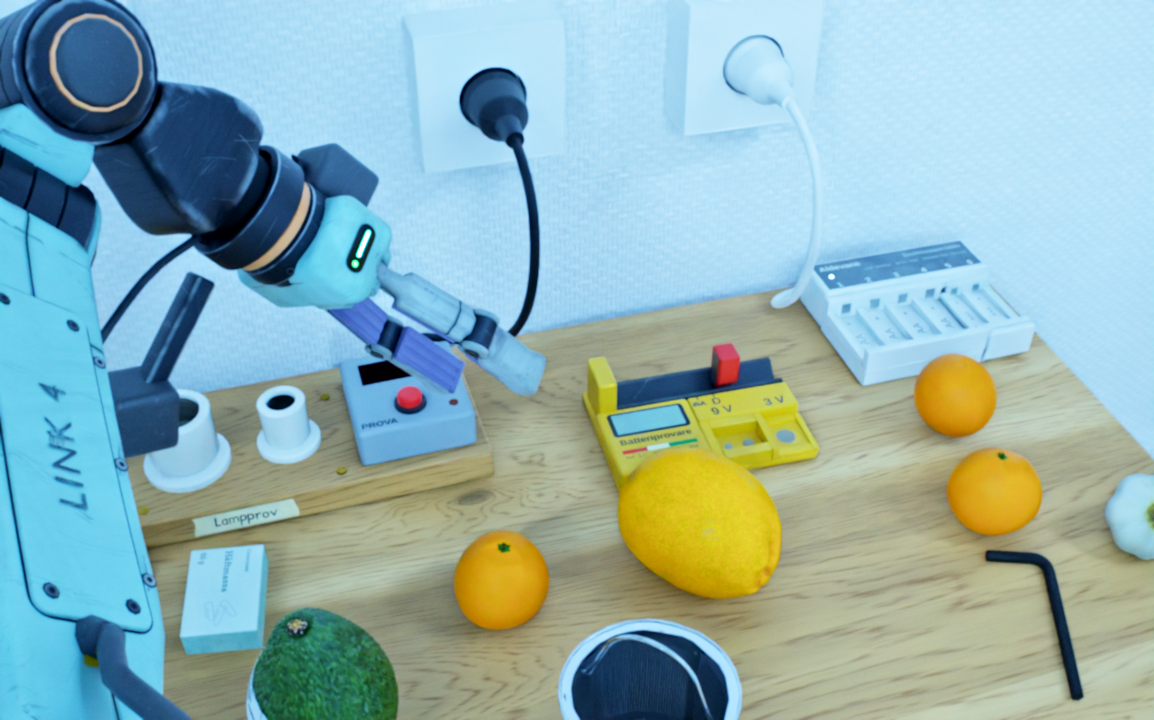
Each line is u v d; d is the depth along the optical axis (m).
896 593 0.626
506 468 0.705
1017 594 0.623
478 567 0.583
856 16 0.740
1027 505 0.629
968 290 0.813
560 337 0.803
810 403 0.748
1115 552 0.645
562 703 0.490
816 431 0.727
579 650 0.511
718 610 0.619
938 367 0.698
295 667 0.488
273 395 0.678
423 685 0.584
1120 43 0.811
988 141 0.835
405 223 0.744
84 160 0.345
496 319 0.457
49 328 0.301
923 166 0.833
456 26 0.644
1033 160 0.858
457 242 0.764
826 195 0.825
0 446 0.260
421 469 0.675
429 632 0.610
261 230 0.393
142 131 0.359
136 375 0.399
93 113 0.342
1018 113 0.826
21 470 0.260
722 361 0.723
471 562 0.588
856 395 0.753
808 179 0.811
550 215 0.771
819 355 0.786
